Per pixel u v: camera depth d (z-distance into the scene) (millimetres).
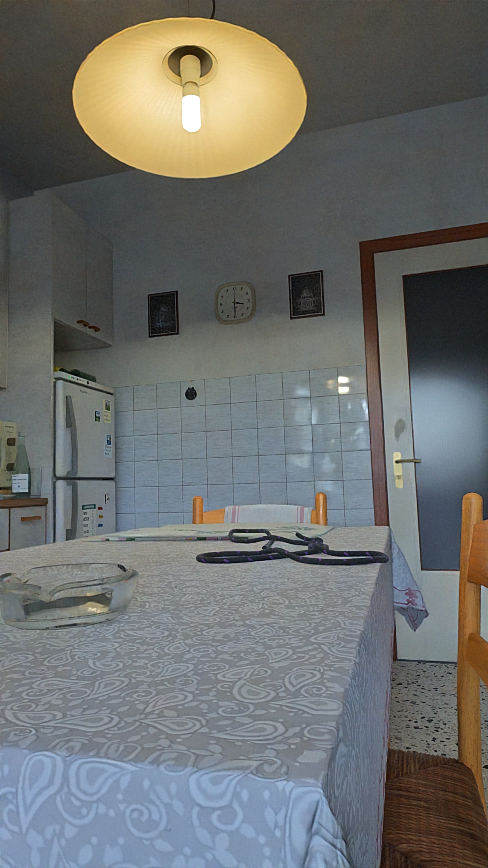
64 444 2733
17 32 2387
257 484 3034
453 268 2850
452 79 2749
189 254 3279
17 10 2279
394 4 2307
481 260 2807
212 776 211
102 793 219
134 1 2254
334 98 2858
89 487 2928
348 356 2959
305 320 3044
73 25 2361
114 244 3432
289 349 3055
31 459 2721
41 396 2735
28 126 3000
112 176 3478
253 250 3166
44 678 327
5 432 2621
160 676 324
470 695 864
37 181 3531
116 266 3414
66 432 2755
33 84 2693
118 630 435
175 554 933
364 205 3005
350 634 395
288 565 761
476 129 2871
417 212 2920
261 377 3080
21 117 2926
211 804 208
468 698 865
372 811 375
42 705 284
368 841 322
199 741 236
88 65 1164
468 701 865
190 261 3274
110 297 3354
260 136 1454
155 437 3233
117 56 1186
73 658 365
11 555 992
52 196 2829
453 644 2697
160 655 366
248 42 1142
